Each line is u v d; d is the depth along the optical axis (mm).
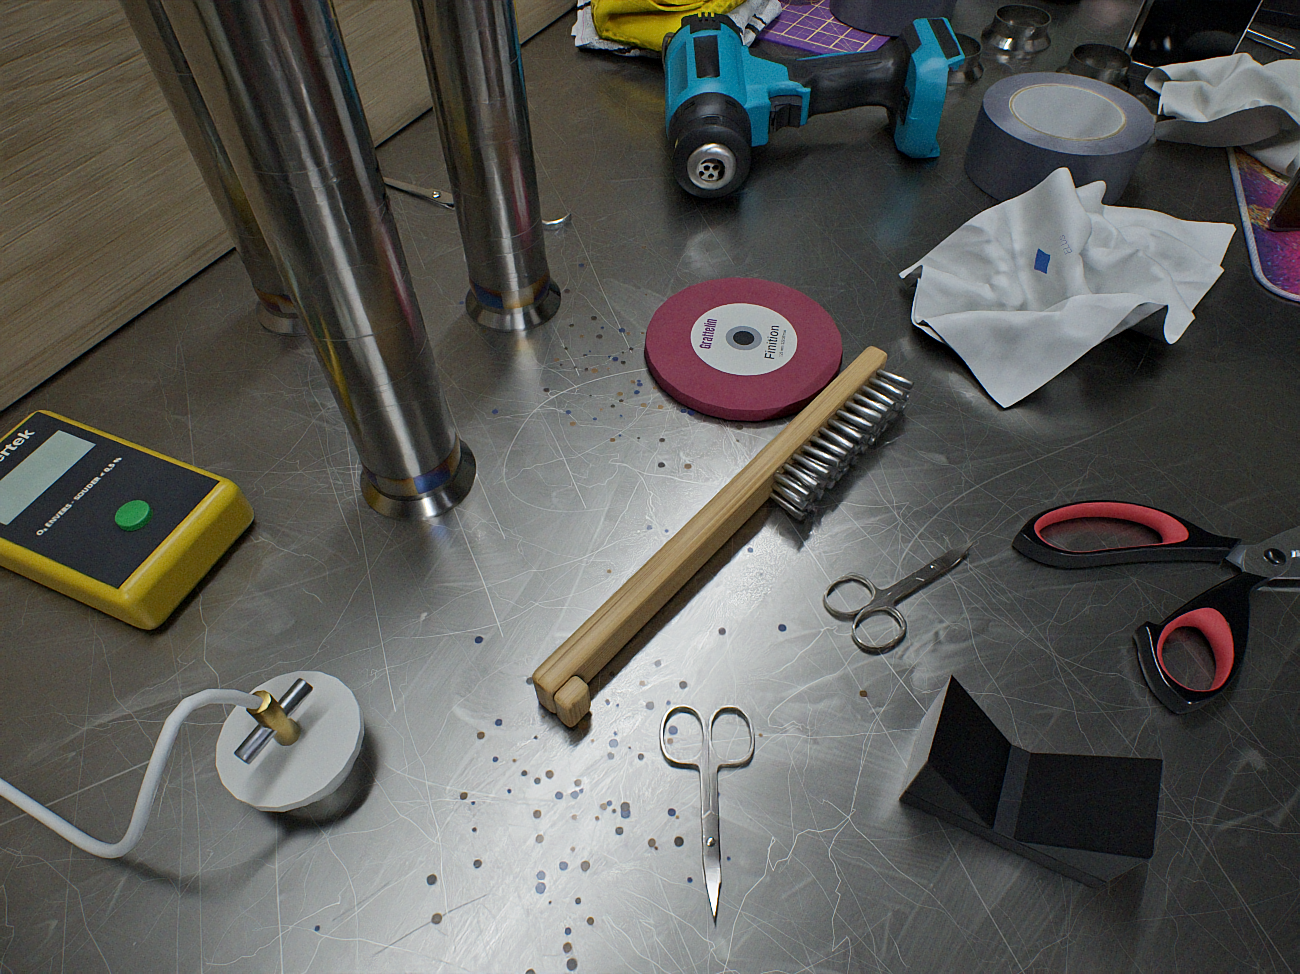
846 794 351
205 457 469
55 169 464
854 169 649
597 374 509
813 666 388
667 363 501
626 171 649
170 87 413
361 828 344
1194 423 481
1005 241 516
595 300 553
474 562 424
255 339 531
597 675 385
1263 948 314
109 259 511
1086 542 430
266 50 256
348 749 336
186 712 279
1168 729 368
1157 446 470
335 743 337
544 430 481
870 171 647
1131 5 832
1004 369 492
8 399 490
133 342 529
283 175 288
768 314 527
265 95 266
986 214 508
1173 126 649
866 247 587
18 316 477
